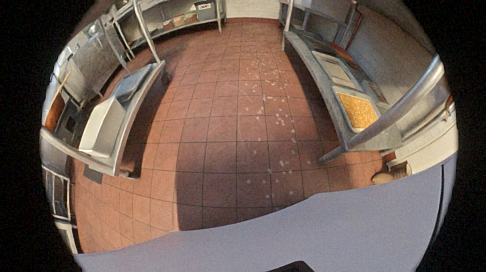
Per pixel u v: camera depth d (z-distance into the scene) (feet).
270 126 2.051
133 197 1.469
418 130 0.734
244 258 0.431
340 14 1.713
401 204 0.192
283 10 4.016
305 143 1.939
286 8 3.866
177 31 4.700
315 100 2.347
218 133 1.985
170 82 2.568
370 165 1.769
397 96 1.261
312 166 1.785
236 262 0.402
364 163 1.790
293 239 0.499
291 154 1.861
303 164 1.798
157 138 1.935
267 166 1.784
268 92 2.373
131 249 0.412
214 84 2.463
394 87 1.283
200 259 0.452
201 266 0.376
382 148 1.163
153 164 1.739
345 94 1.482
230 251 0.537
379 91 1.627
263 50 3.175
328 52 1.888
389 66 1.217
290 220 0.830
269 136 1.977
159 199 1.519
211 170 1.745
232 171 1.747
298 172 1.749
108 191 1.411
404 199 0.195
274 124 2.069
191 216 1.464
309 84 2.557
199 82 2.506
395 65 1.019
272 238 0.602
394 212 0.198
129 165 1.696
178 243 0.720
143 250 0.462
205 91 2.377
